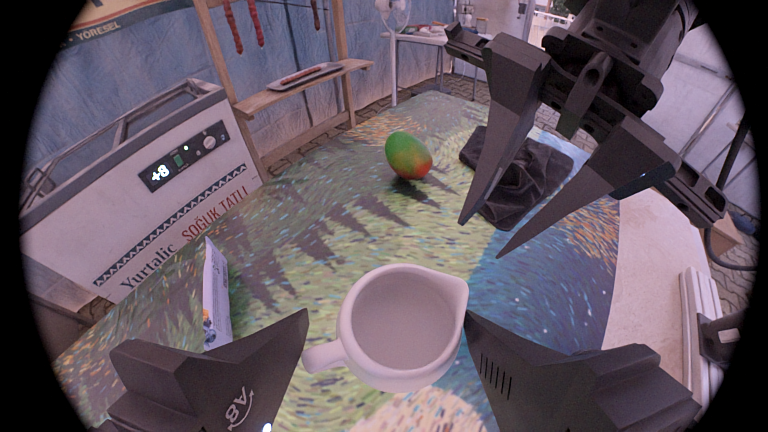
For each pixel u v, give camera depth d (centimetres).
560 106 9.9
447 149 48.9
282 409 19.9
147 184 48.7
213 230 36.5
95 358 19.6
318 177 44.2
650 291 25.4
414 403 20.7
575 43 7.2
